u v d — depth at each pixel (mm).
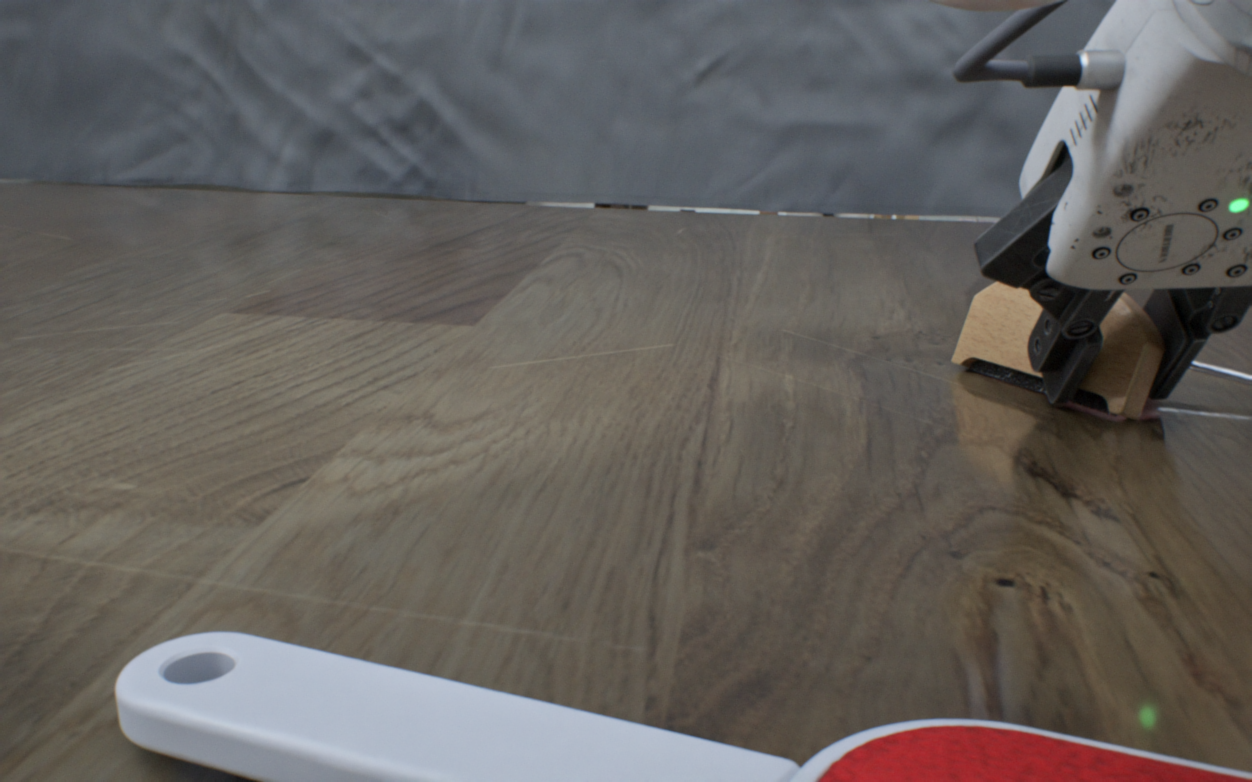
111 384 472
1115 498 381
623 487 379
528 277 694
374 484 377
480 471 390
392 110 998
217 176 1038
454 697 225
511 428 432
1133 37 343
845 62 933
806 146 952
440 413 447
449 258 744
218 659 244
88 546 329
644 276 706
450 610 297
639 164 982
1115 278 398
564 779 201
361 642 281
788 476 392
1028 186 409
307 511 355
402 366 507
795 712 256
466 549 332
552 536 341
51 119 1023
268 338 546
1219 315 431
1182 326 444
